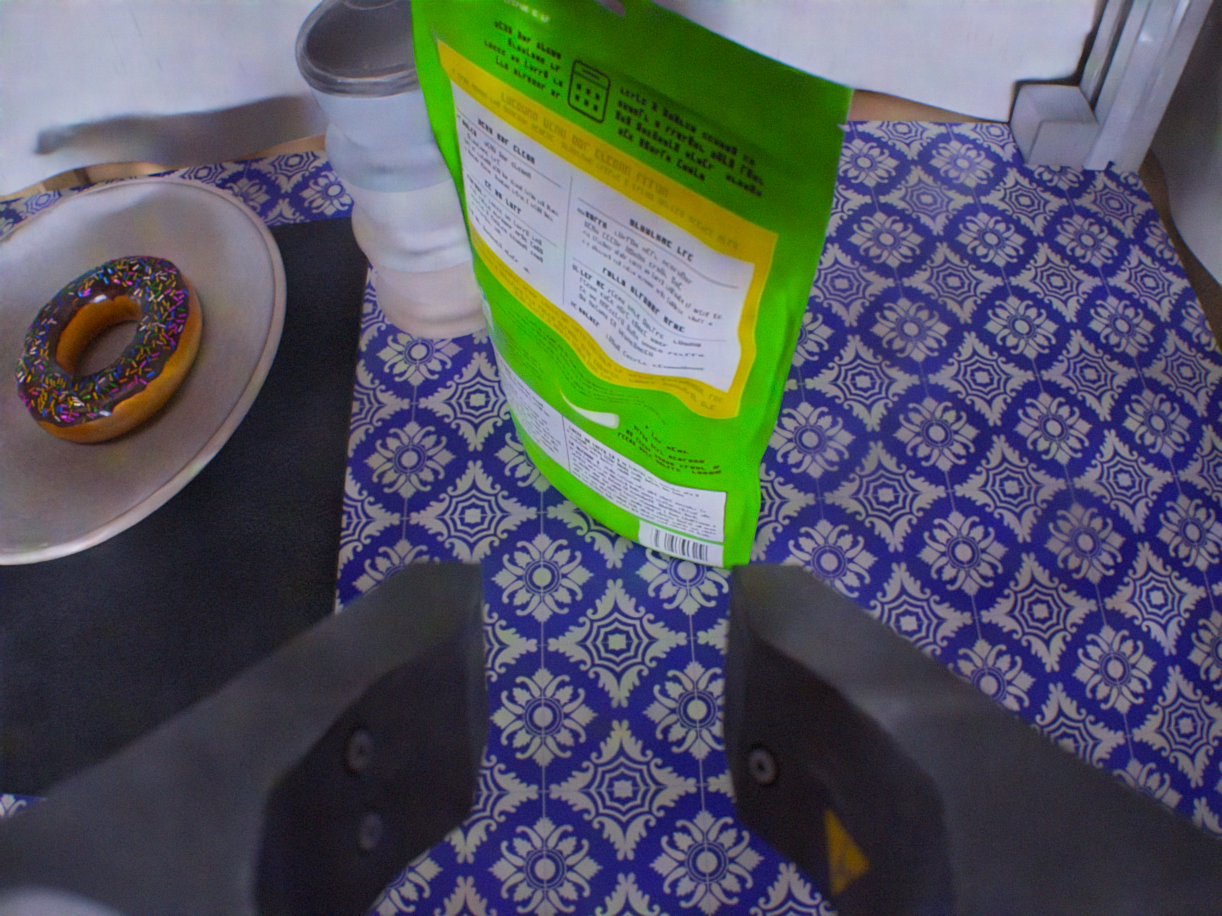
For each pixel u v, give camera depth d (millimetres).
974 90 523
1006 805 71
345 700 88
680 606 390
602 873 337
